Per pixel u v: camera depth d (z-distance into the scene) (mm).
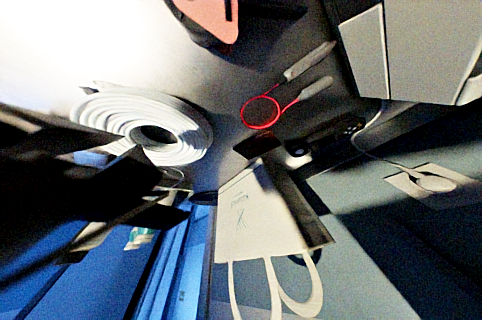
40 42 117
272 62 158
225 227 289
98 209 62
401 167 221
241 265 400
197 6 83
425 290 166
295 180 387
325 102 218
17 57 122
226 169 345
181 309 2191
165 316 873
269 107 209
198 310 424
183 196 401
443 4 76
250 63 155
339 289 222
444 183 178
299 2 121
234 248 232
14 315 1094
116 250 1024
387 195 237
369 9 102
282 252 161
